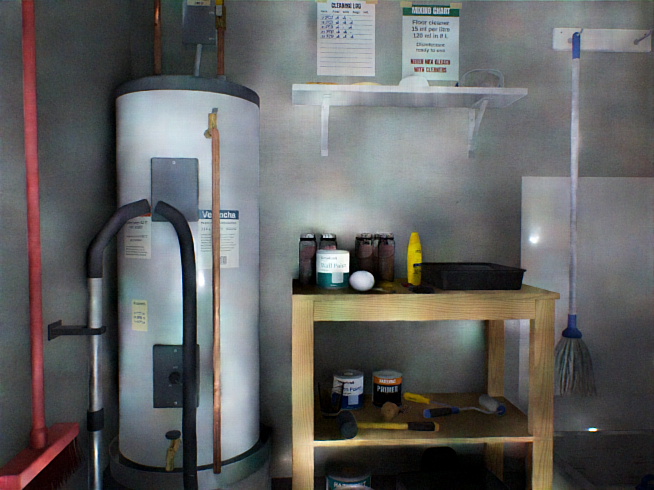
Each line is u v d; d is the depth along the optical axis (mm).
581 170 2083
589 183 2083
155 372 1523
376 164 2035
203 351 1554
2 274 1101
